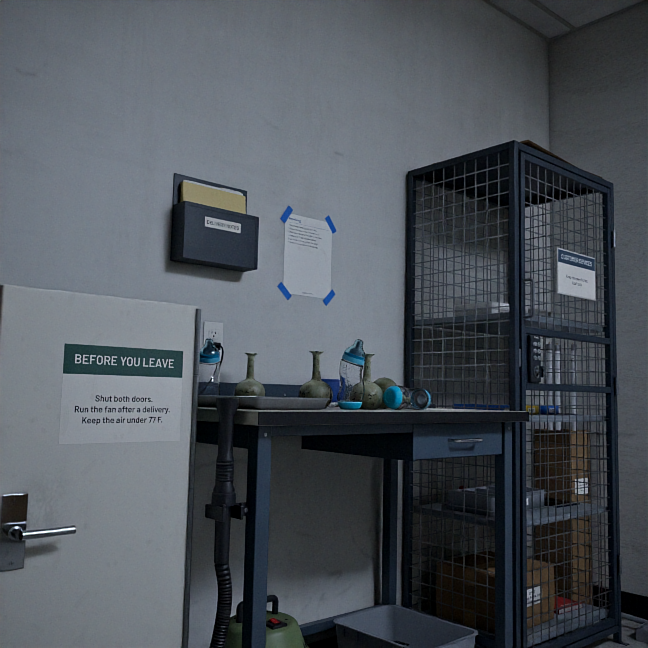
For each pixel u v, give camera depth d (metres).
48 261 1.883
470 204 3.131
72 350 1.425
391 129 2.815
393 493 2.583
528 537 3.275
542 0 3.284
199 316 1.615
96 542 1.434
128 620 1.469
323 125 2.572
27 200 1.856
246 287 2.304
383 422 1.810
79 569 1.408
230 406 1.576
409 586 2.675
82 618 1.406
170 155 2.146
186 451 1.582
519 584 2.335
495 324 2.680
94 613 1.423
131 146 2.062
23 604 1.334
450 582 2.606
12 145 1.839
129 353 1.505
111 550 1.454
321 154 2.557
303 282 2.463
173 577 1.543
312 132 2.535
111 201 2.011
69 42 1.957
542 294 3.476
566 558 2.952
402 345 2.783
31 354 1.371
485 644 2.226
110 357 1.477
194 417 1.592
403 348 2.786
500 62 3.353
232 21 2.330
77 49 1.971
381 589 2.628
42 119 1.895
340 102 2.636
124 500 1.479
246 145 2.337
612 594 2.754
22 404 1.355
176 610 1.543
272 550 2.310
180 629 1.547
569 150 3.512
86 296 1.451
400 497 2.724
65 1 1.956
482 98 3.239
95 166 1.986
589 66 3.467
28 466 1.355
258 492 1.593
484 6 3.292
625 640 2.786
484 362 3.130
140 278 2.057
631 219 3.245
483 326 2.766
